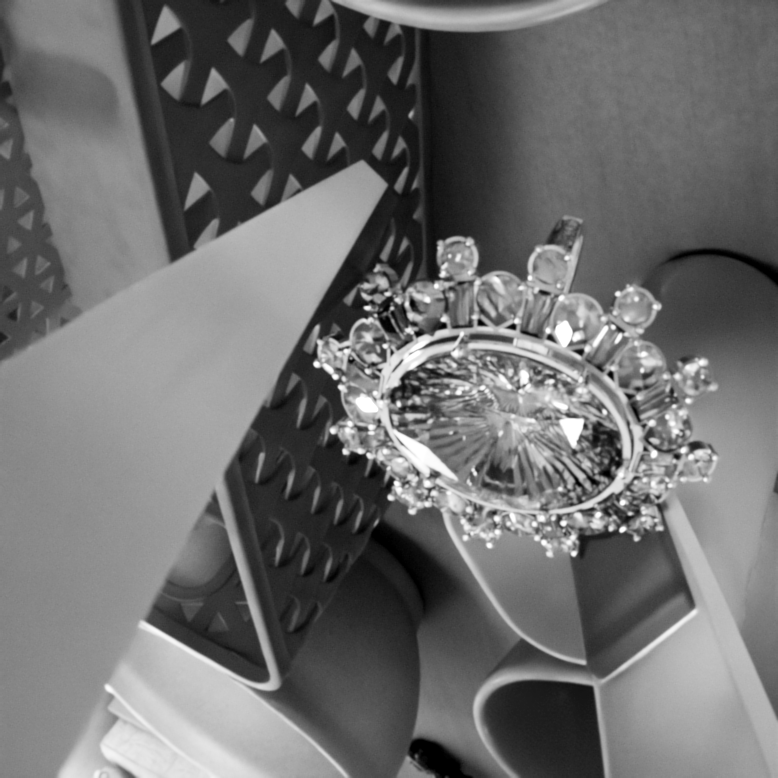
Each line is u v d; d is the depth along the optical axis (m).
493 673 0.286
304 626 0.326
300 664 0.385
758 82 0.228
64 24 0.334
